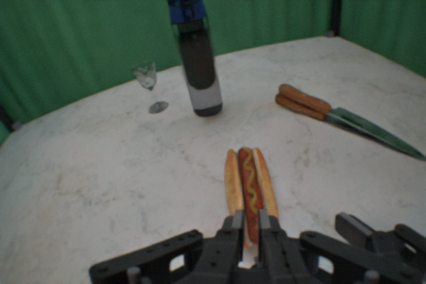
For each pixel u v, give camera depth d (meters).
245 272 0.071
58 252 0.270
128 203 0.326
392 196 0.248
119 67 0.675
